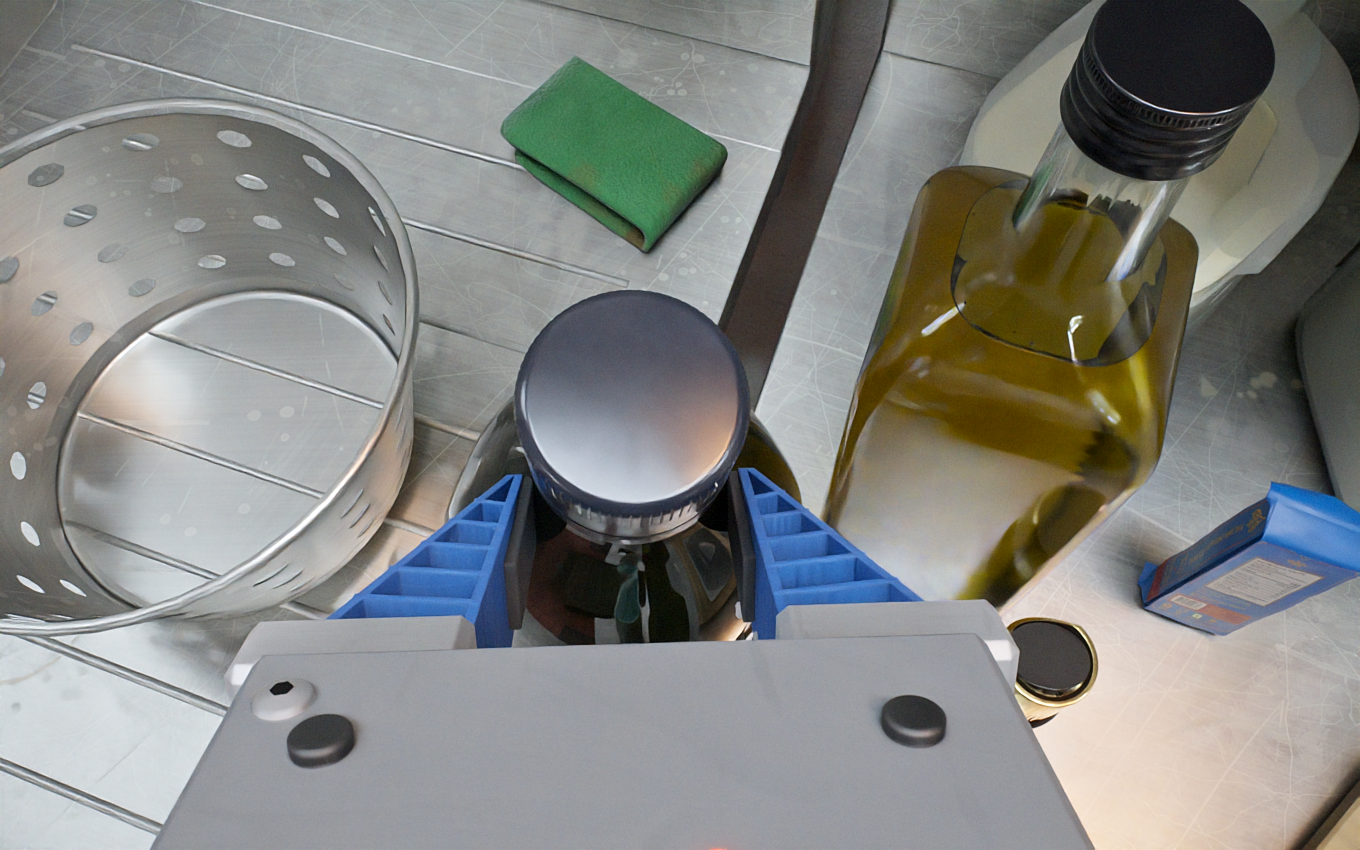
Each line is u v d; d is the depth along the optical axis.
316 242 0.488
